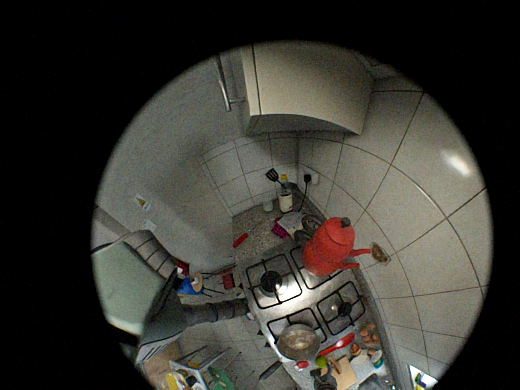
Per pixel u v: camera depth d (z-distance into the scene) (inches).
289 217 23.17
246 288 14.54
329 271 11.05
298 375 5.78
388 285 8.74
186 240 20.59
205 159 8.87
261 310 12.72
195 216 17.85
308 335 9.20
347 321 10.87
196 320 5.94
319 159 13.56
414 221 3.87
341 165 10.31
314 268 11.54
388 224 7.61
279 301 12.31
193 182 10.93
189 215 16.07
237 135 8.60
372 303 12.17
